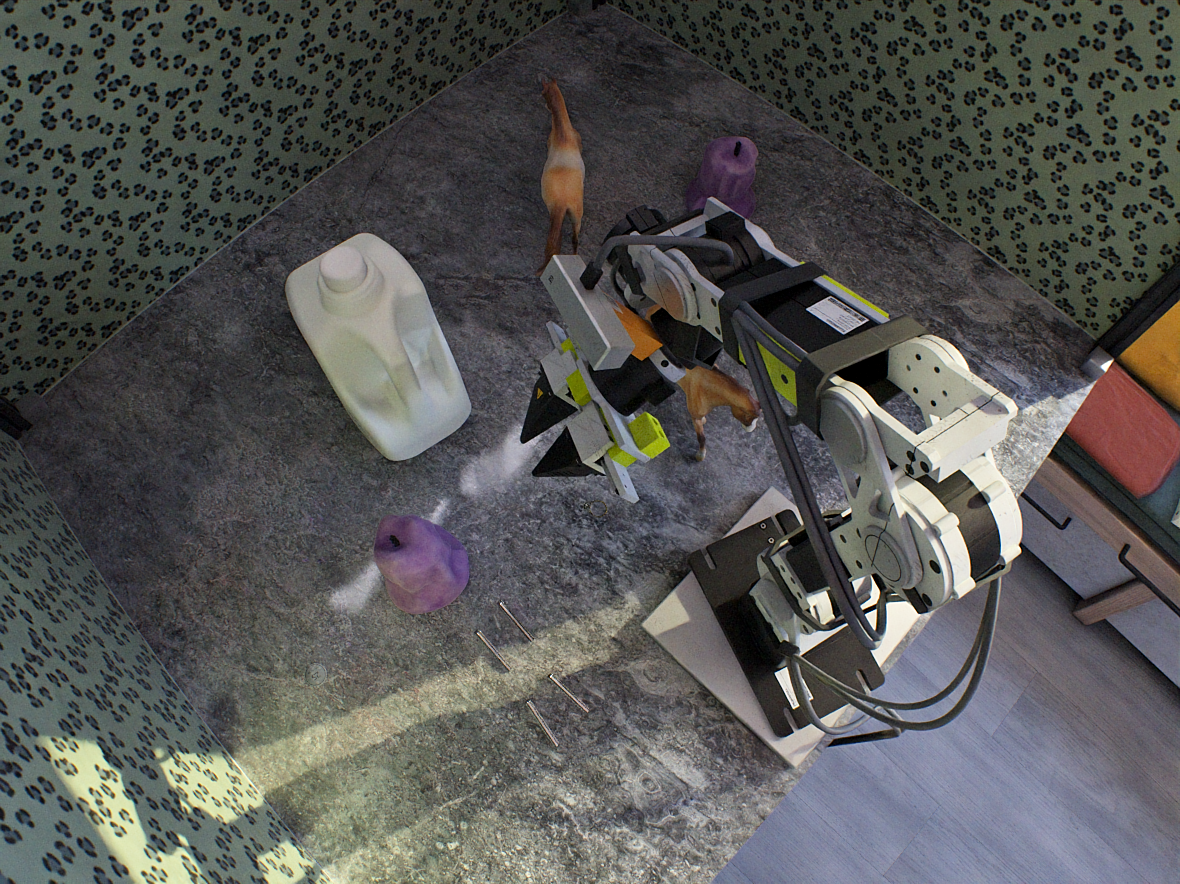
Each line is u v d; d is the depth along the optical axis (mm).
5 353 837
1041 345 959
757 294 487
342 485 879
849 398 415
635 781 755
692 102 1120
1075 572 1536
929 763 1488
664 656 806
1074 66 736
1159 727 1500
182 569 837
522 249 1010
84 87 708
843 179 1064
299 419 912
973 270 1004
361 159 1075
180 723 708
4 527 668
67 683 557
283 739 767
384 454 848
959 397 424
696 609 811
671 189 1052
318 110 979
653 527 862
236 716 774
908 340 444
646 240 523
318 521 862
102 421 910
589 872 720
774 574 644
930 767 1485
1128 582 1428
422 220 1030
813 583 585
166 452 894
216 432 905
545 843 731
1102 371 917
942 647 1583
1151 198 769
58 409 917
